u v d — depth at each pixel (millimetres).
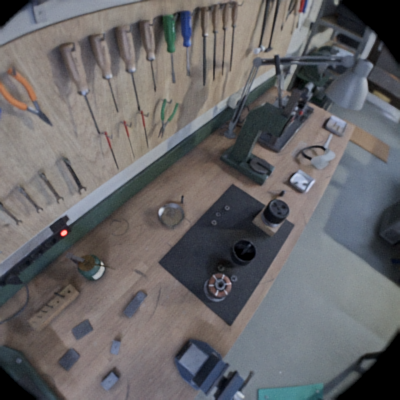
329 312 1479
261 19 906
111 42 473
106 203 854
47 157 526
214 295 701
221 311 740
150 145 850
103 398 570
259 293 784
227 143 1224
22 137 444
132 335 681
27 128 442
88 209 816
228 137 1245
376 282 1616
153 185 1025
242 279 807
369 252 1769
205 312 738
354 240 1828
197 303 753
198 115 1005
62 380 583
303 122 1364
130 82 592
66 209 690
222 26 739
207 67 830
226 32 779
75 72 417
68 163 545
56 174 579
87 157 634
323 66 1416
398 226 1676
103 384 580
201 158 1144
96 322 693
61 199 647
